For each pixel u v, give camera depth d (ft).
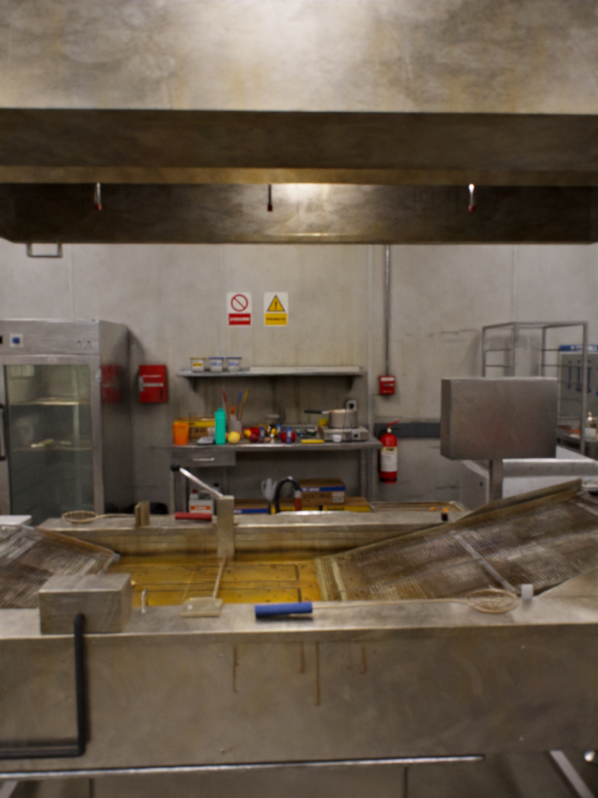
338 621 4.327
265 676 4.239
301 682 4.254
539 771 7.012
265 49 3.436
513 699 4.335
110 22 3.387
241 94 3.448
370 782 5.341
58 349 12.788
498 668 4.312
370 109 3.487
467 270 15.805
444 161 4.710
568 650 4.326
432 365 15.950
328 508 14.489
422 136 4.173
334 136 4.163
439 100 3.501
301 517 7.154
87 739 4.215
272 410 15.848
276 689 4.249
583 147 4.415
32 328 12.731
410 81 3.485
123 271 15.410
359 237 7.384
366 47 3.460
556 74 3.520
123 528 6.762
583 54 3.518
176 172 4.920
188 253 15.450
